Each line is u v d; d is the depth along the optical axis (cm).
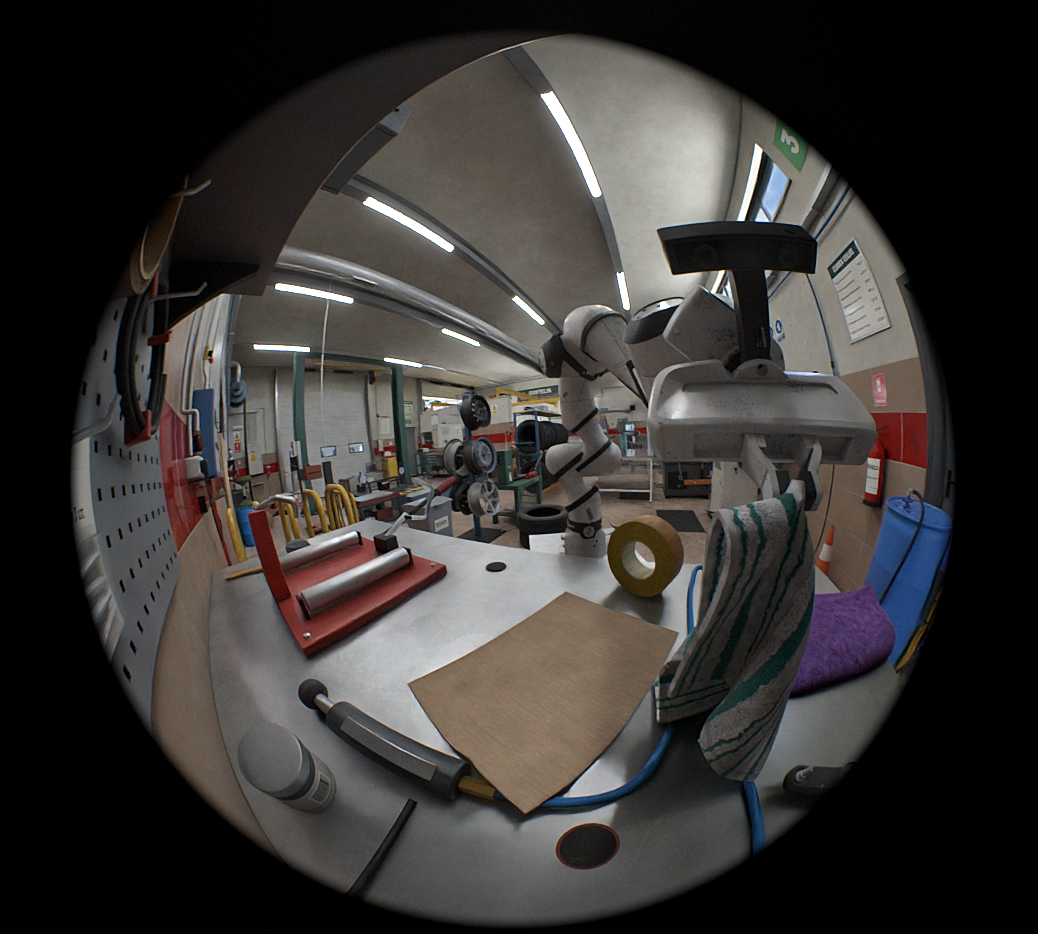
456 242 264.7
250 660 17.4
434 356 800.5
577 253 312.1
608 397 1095.9
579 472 77.7
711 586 11.2
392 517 380.7
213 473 45.2
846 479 76.5
